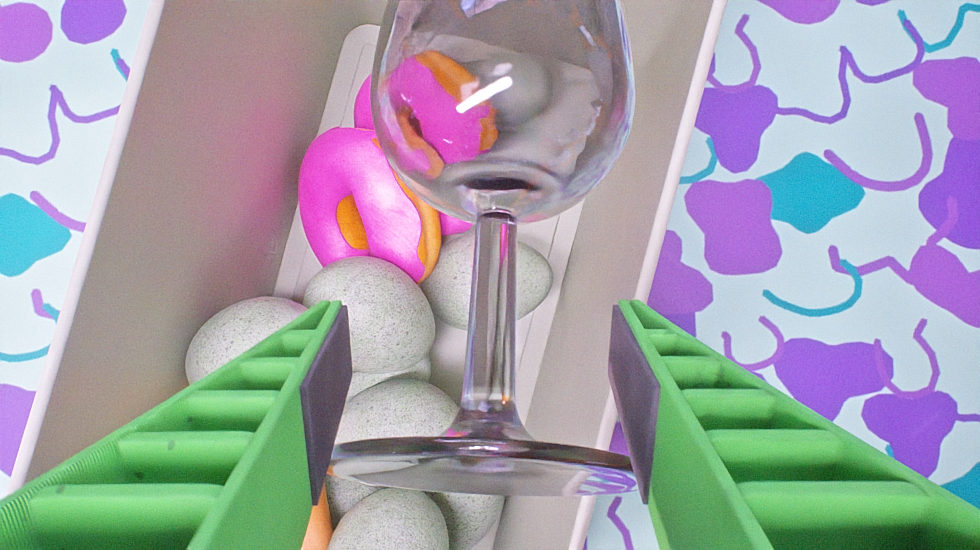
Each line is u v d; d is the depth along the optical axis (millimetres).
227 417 99
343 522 356
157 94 250
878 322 471
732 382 107
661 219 229
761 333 469
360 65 465
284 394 98
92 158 466
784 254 471
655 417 105
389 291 353
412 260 387
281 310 320
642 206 277
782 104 474
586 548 463
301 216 429
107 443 86
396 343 356
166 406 95
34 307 462
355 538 342
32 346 461
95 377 261
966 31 478
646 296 229
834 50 476
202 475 89
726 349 469
